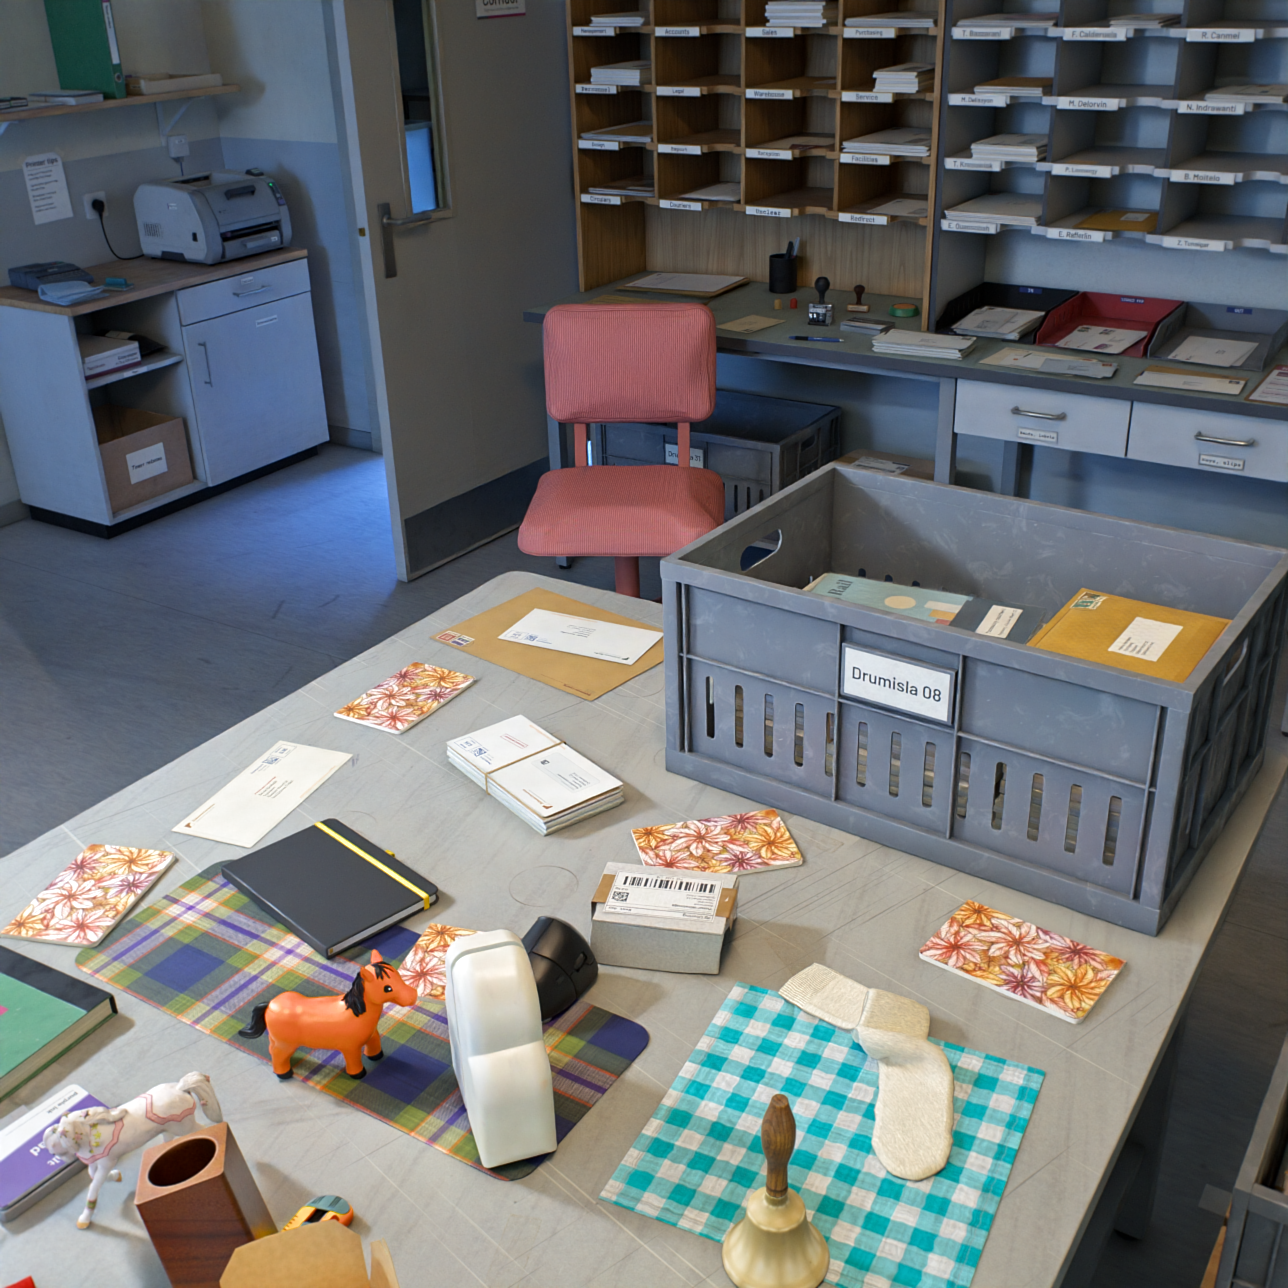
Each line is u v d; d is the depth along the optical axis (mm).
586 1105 1260
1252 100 3055
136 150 4938
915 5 3695
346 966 1441
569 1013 1369
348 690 1981
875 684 1532
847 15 3492
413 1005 1266
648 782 1743
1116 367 3293
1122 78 3496
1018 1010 1356
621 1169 1194
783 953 1443
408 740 1852
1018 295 3830
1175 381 3188
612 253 4265
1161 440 3197
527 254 4367
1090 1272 1792
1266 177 3144
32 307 4384
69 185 4750
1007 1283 1083
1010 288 3835
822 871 1567
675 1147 1214
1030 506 1770
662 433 4073
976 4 3434
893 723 1549
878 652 1515
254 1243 966
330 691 1980
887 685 1524
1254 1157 1315
